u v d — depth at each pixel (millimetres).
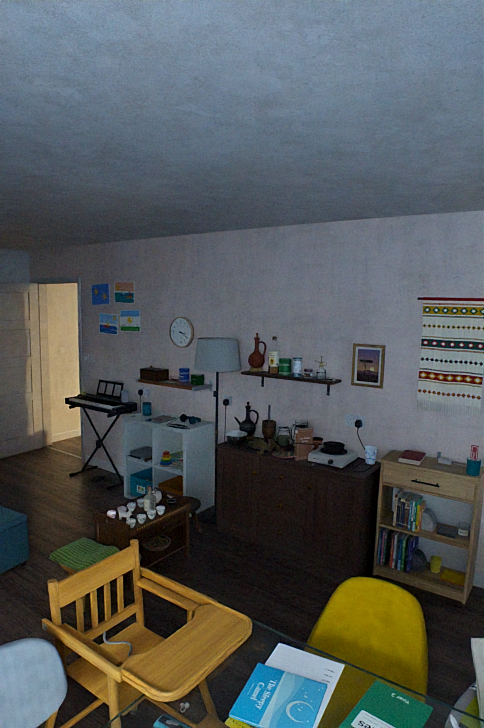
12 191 2623
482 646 1367
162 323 4528
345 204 2856
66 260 5295
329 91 1342
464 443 3071
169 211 3190
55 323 6101
